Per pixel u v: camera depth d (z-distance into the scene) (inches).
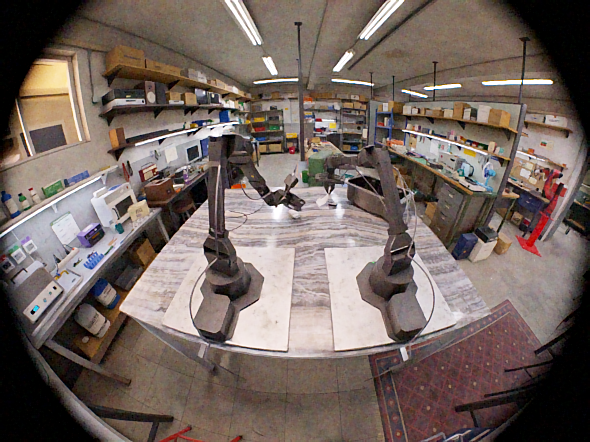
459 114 60.62
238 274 17.87
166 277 20.84
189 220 34.94
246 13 42.28
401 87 143.39
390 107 126.40
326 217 34.49
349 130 251.22
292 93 217.40
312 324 16.15
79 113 26.27
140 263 51.22
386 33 55.61
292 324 16.24
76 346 18.33
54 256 20.54
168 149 79.24
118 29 24.67
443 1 20.76
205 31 51.54
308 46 86.34
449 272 19.22
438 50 54.95
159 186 50.46
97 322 24.13
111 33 23.02
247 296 18.48
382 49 76.52
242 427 20.09
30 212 12.61
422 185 118.42
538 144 49.55
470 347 27.48
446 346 31.02
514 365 15.64
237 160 18.43
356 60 106.28
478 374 19.85
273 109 228.74
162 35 42.18
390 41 63.23
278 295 19.07
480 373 19.77
